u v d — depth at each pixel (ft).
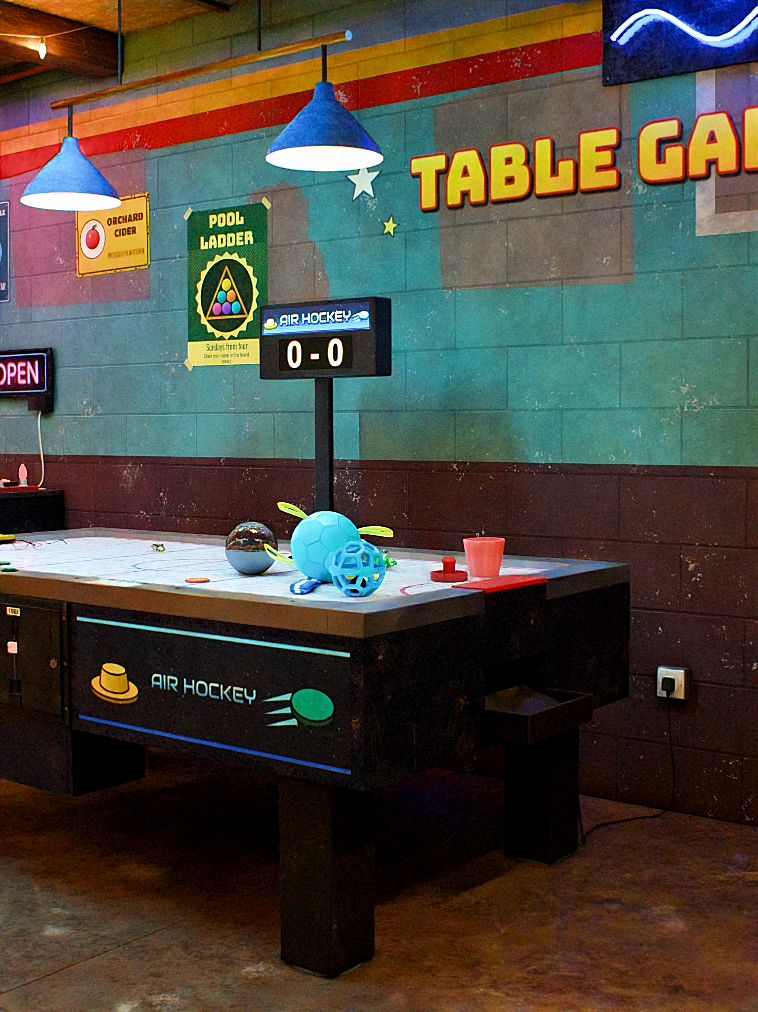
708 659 12.696
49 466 18.652
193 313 16.731
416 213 14.541
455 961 9.380
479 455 14.196
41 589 10.545
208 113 16.407
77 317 18.122
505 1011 8.560
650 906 10.427
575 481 13.494
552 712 9.711
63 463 18.459
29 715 10.696
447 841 12.120
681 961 9.337
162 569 11.788
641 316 12.947
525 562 11.802
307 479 15.706
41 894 10.735
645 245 12.880
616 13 12.880
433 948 9.619
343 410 15.316
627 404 13.090
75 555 13.081
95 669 10.184
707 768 12.755
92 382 17.995
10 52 16.265
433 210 14.395
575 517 13.515
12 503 17.798
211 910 10.392
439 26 14.226
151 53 16.982
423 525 14.698
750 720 12.462
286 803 9.228
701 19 12.344
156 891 10.819
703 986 8.909
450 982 9.021
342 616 8.636
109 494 17.894
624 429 13.124
